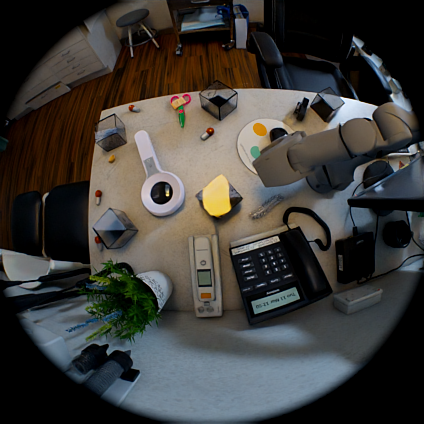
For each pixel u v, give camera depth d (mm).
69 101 1559
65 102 1566
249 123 567
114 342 286
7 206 1451
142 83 1486
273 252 456
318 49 704
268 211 528
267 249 466
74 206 826
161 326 393
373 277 461
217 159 559
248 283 415
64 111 1541
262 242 482
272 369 204
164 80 1470
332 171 415
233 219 531
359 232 495
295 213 521
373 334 196
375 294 307
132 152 583
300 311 411
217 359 253
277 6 489
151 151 535
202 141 571
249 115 575
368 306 306
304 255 401
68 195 847
